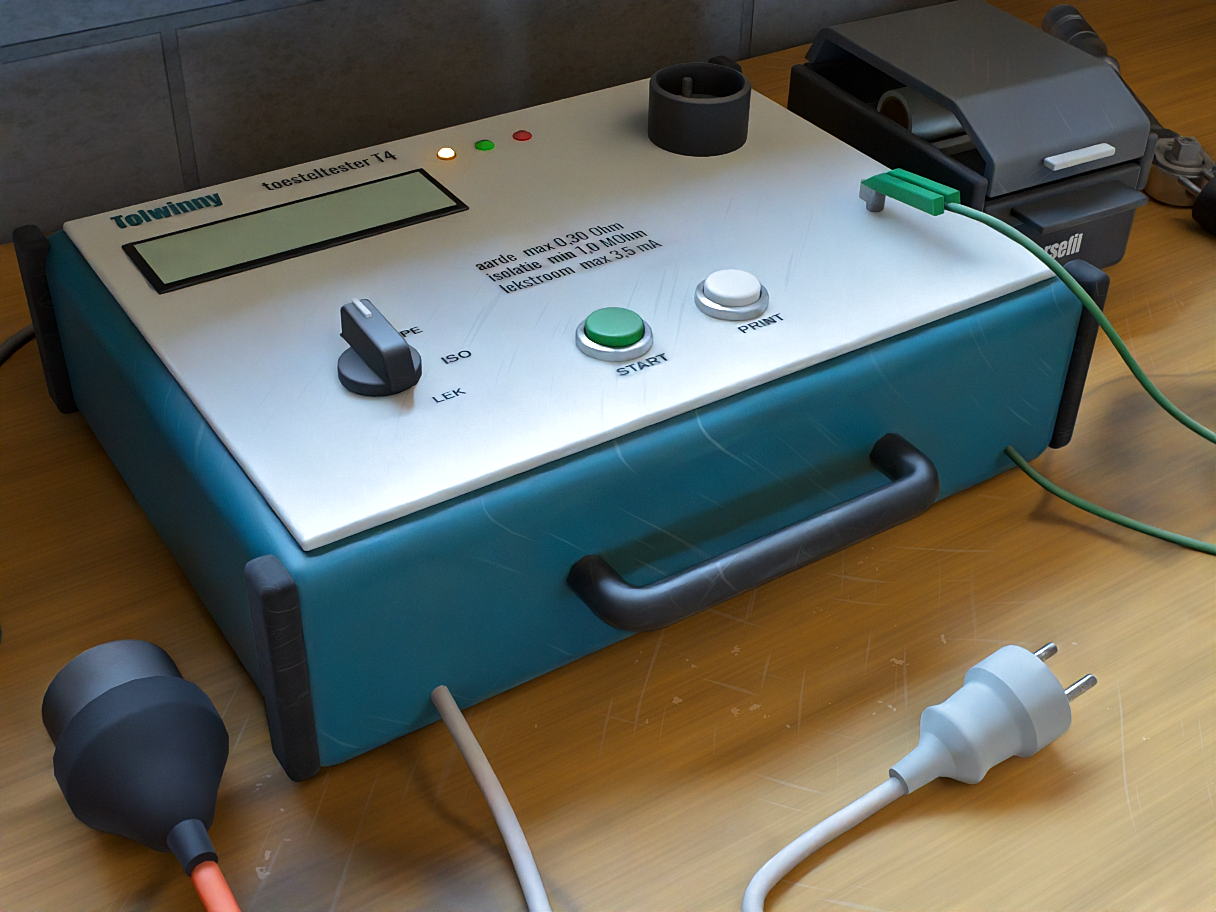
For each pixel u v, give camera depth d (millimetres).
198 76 860
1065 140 758
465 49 946
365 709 522
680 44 1036
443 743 555
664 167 699
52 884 503
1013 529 659
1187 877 514
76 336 634
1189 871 516
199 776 492
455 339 580
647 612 526
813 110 843
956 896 506
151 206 660
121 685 500
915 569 637
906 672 589
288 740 509
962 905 503
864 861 517
